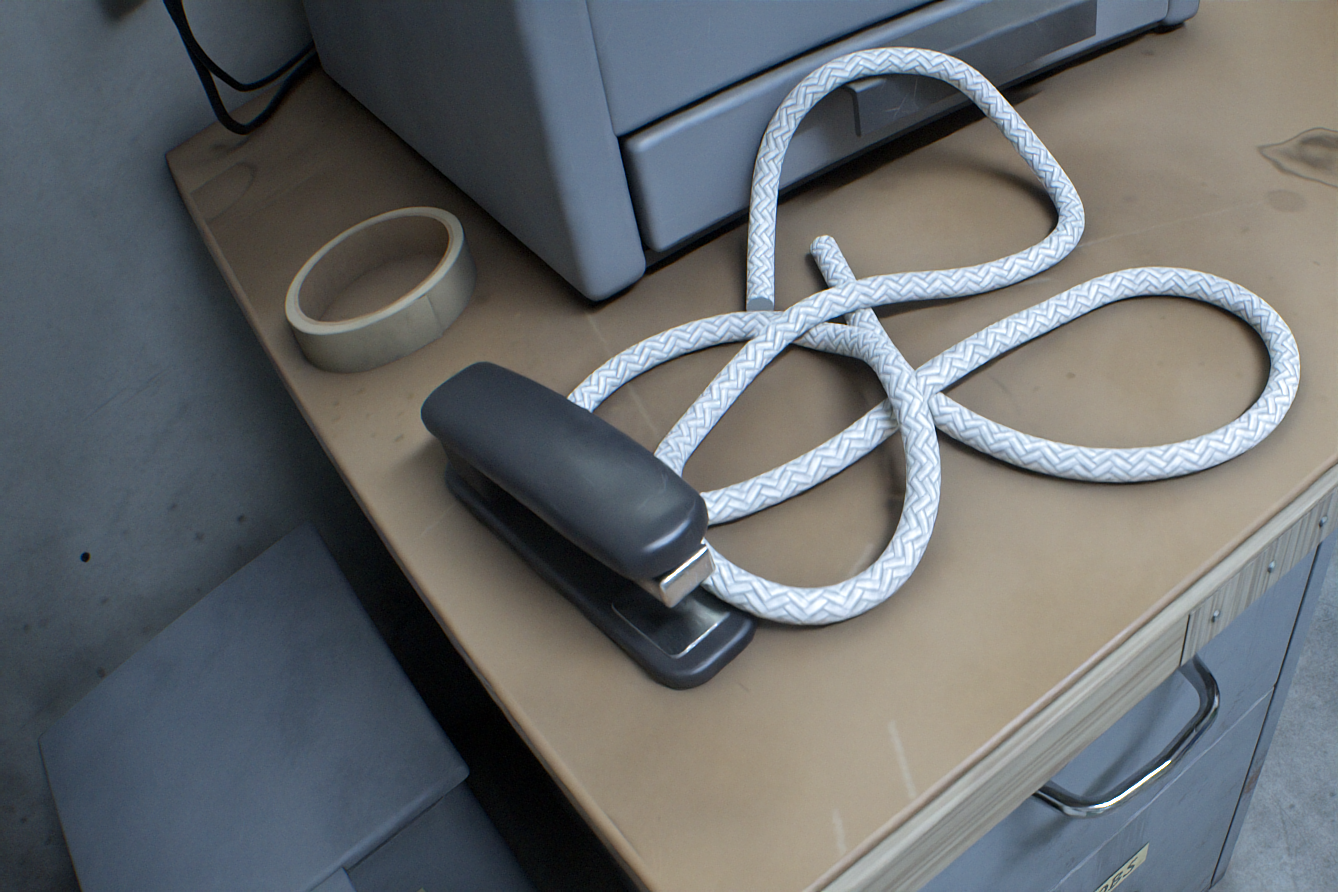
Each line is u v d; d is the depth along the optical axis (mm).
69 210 579
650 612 370
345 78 587
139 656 790
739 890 326
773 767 349
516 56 370
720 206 472
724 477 415
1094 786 675
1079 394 438
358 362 452
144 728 751
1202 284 462
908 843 337
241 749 743
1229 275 481
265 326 482
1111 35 570
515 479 344
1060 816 665
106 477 724
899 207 509
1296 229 502
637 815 339
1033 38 498
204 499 813
